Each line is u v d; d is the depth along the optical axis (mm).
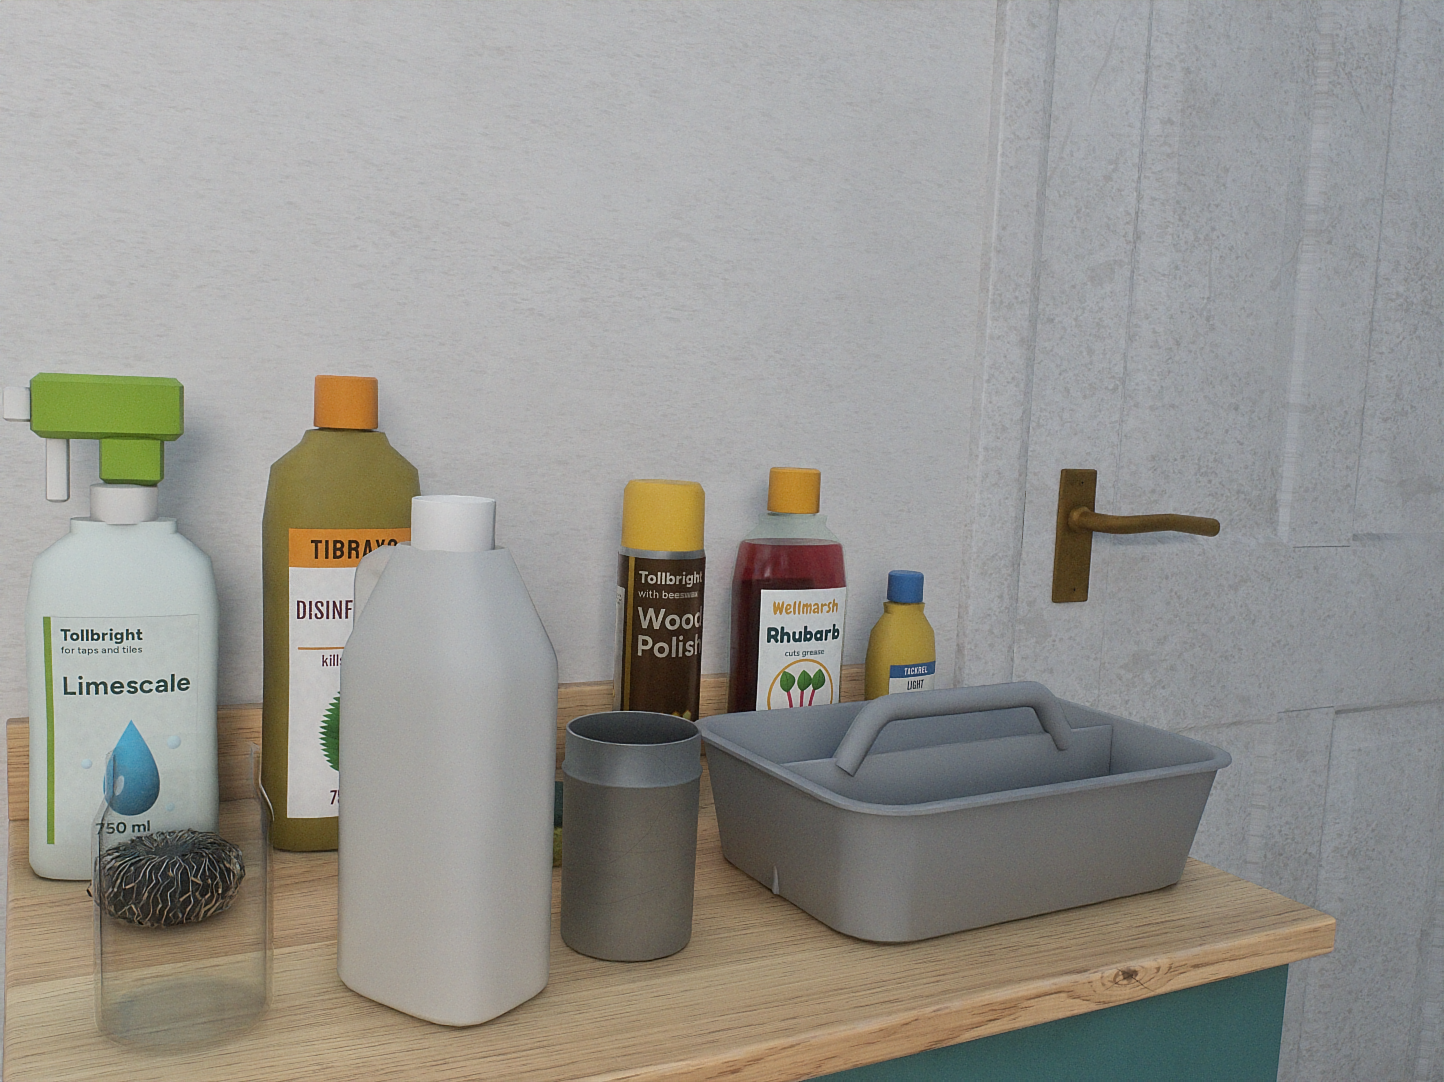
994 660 1135
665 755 627
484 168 896
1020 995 626
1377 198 1320
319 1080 515
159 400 698
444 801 548
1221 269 1234
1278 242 1265
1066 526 1169
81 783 694
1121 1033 690
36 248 777
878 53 1028
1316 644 1356
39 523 795
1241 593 1295
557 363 936
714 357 993
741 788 741
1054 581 1174
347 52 845
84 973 596
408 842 559
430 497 589
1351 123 1290
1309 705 1363
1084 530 1169
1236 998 730
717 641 1024
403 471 764
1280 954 712
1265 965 708
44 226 777
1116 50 1141
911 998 611
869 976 632
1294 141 1262
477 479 919
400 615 562
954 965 649
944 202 1074
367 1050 540
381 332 877
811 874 689
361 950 580
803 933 680
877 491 1076
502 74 894
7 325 775
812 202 1017
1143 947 680
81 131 780
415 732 552
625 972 625
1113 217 1161
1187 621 1264
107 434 692
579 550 961
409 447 895
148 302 809
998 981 633
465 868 550
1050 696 801
